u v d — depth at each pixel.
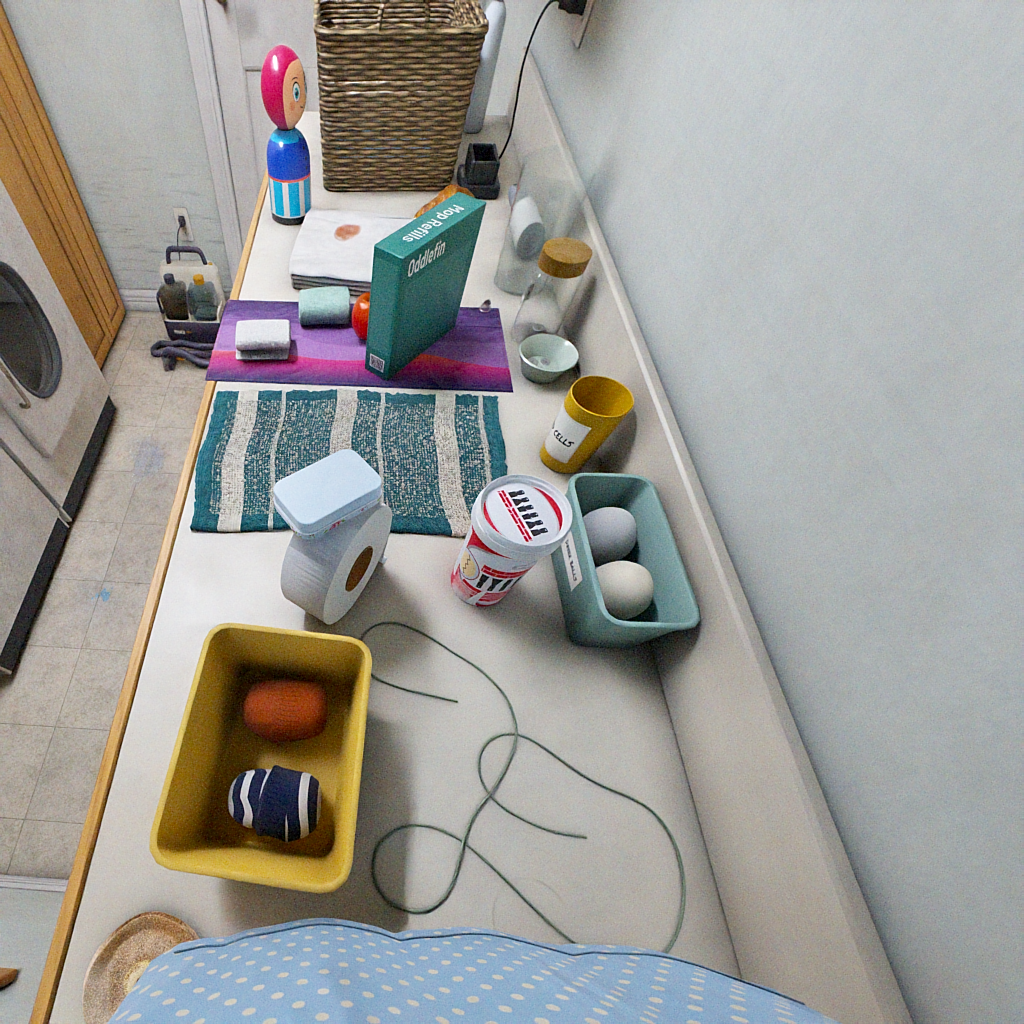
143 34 1.452
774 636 0.339
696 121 0.451
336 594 0.391
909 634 0.259
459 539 0.511
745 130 0.391
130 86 1.560
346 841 0.285
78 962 0.340
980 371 0.235
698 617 0.381
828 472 0.307
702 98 0.445
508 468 0.558
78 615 1.505
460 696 0.430
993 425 0.229
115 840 0.377
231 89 1.551
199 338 2.116
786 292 0.345
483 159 0.870
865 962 0.257
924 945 0.244
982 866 0.224
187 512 0.530
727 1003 0.190
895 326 0.274
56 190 1.686
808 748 0.310
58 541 1.578
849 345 0.299
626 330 0.521
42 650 1.449
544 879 0.362
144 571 1.580
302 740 0.410
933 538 0.250
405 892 0.359
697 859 0.368
